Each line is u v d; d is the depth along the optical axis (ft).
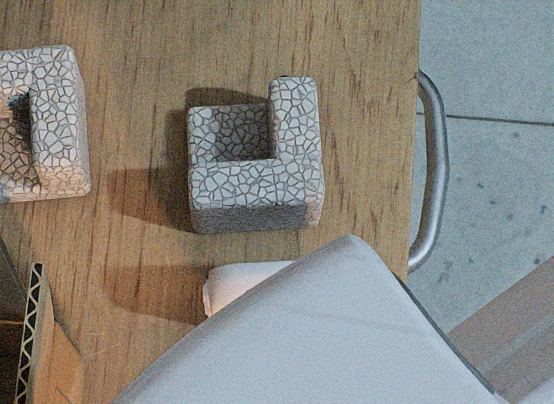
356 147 2.229
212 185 2.038
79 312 2.157
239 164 2.048
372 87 2.253
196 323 2.156
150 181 2.209
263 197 2.037
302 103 2.071
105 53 2.260
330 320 0.925
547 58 5.280
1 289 1.653
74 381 2.001
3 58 2.081
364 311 0.926
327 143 2.229
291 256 2.184
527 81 5.256
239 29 2.273
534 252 5.096
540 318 1.247
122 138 2.226
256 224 2.143
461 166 5.170
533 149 5.191
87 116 2.233
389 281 0.928
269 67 2.259
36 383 1.500
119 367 2.137
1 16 2.273
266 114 2.185
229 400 0.924
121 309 2.159
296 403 0.921
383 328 0.924
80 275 2.171
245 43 2.268
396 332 0.924
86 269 2.173
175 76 2.252
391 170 2.220
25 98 2.102
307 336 0.925
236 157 2.167
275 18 2.279
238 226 2.151
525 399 1.137
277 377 0.923
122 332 2.151
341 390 0.921
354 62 2.263
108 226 2.191
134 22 2.274
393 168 2.221
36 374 1.482
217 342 0.932
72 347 1.953
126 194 2.204
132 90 2.245
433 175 2.514
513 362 1.226
